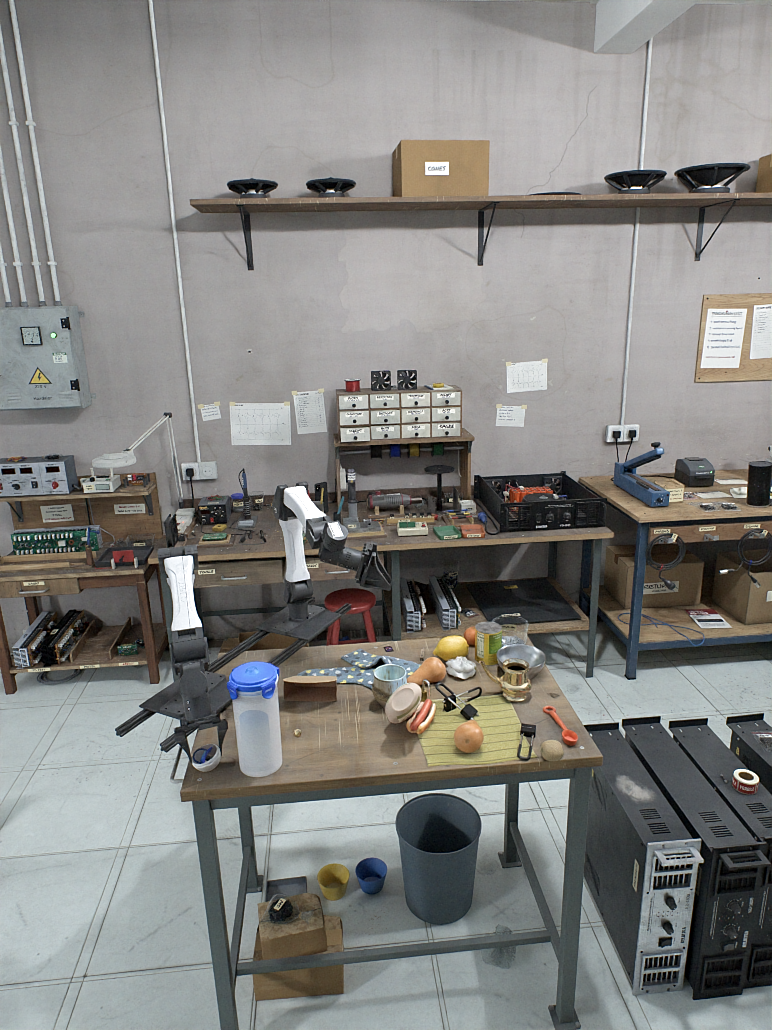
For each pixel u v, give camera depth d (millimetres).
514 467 3908
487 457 3876
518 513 3254
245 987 1979
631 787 2021
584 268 3634
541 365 3756
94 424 3615
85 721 3263
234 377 3617
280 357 3611
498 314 3658
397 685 1766
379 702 1794
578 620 3514
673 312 3747
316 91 3279
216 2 3139
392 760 1602
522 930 2136
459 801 2276
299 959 1869
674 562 3261
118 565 3418
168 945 2115
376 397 3447
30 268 3375
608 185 3529
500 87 3352
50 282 3401
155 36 3139
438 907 2132
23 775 2898
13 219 3307
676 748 2194
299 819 2615
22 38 3106
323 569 3199
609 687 3439
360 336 3621
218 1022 1885
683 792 2001
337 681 1924
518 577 4106
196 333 3536
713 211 3616
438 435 3533
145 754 3013
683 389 3876
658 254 3651
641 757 2170
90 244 3371
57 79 3163
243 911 2031
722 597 3763
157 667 3563
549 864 2381
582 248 3604
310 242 3466
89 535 3380
